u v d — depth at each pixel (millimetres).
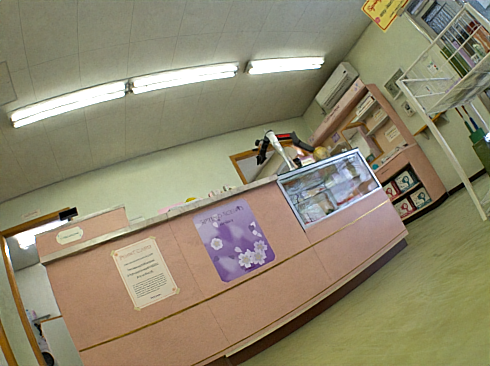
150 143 3799
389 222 2218
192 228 1663
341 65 4033
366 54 3842
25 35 1511
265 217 1859
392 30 3352
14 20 1337
